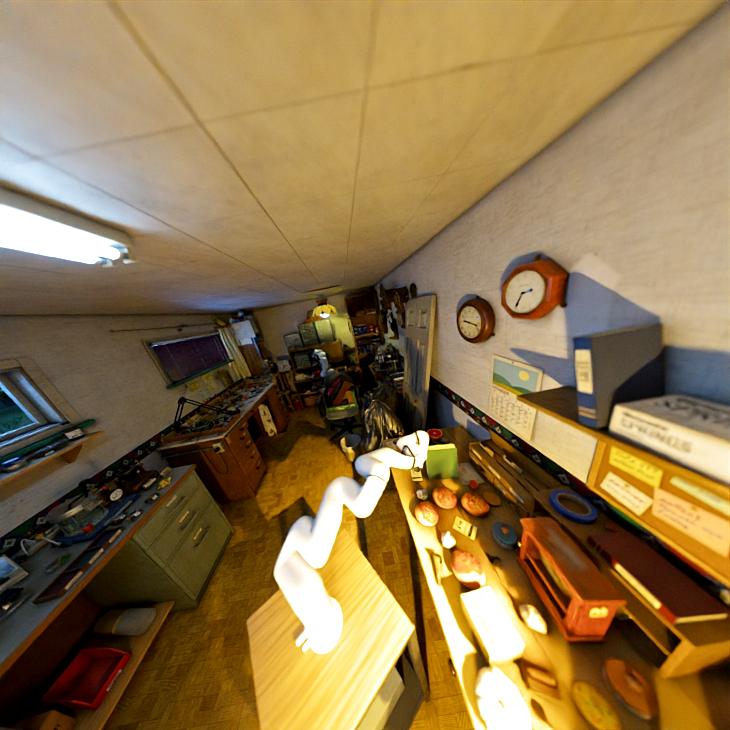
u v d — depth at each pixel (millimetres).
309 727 505
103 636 1157
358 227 908
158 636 1210
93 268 796
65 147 337
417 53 304
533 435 883
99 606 1232
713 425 349
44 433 1192
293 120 368
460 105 404
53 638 1050
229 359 3110
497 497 953
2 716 882
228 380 3017
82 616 1159
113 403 1566
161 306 1775
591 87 423
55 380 1293
